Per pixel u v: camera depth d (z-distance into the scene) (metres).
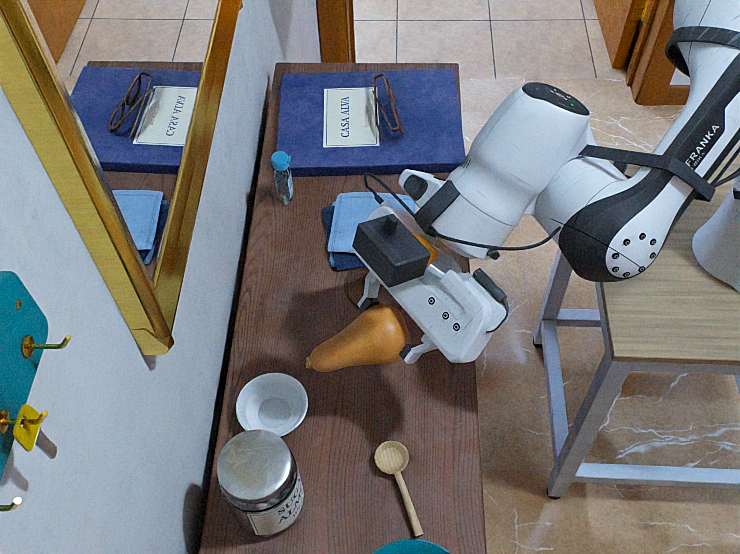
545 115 0.727
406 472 0.931
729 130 0.712
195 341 0.921
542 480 1.748
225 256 1.076
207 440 0.987
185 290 0.875
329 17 2.224
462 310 0.797
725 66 0.697
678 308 1.252
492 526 1.690
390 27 2.719
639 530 1.680
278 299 1.082
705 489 1.730
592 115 2.439
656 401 1.857
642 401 1.858
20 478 0.499
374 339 0.847
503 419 1.837
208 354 0.986
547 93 0.737
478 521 0.895
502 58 2.609
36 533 0.522
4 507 0.414
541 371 1.910
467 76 2.560
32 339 0.477
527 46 2.643
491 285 0.790
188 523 0.903
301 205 1.183
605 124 2.414
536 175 0.750
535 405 1.857
